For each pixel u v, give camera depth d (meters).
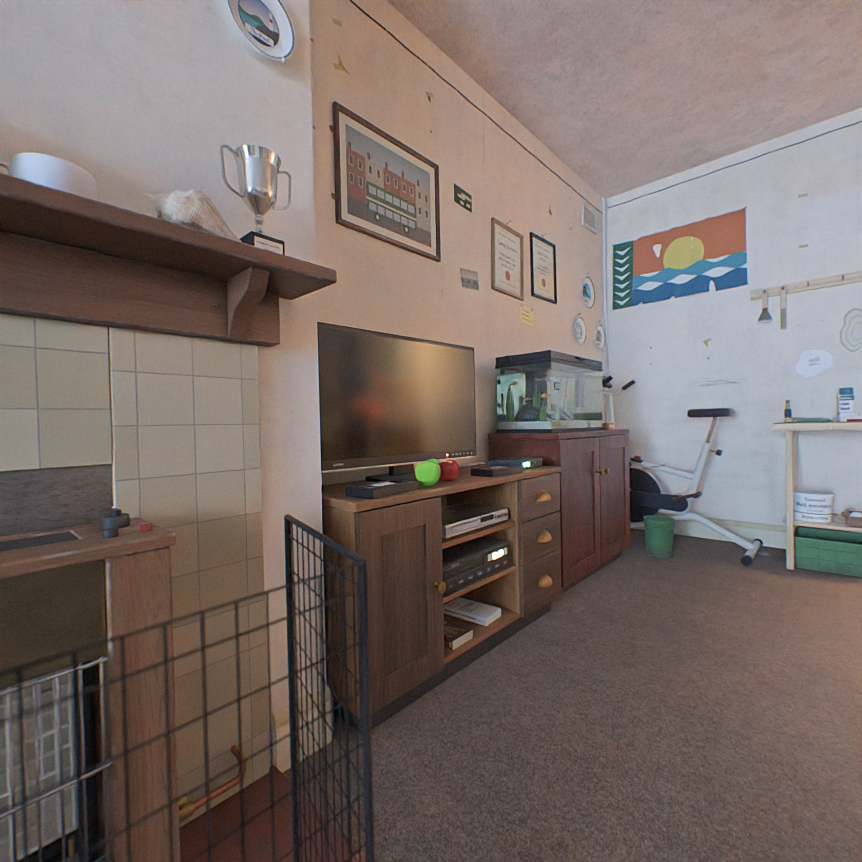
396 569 1.217
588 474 2.240
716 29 1.967
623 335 3.386
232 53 0.991
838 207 2.560
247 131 1.015
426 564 1.294
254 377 1.003
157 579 0.680
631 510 3.078
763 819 0.899
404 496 1.227
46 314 0.719
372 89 1.744
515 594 1.705
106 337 0.801
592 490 2.275
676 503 2.836
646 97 2.372
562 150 2.818
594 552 2.282
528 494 1.717
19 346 0.716
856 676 1.385
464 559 1.477
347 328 1.375
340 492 1.290
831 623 1.743
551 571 1.849
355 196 1.673
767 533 2.807
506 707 1.271
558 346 2.882
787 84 2.301
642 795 0.963
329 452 1.328
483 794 0.974
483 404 2.273
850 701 1.264
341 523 1.162
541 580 1.773
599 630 1.727
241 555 0.979
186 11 0.921
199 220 0.802
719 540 2.969
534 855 0.835
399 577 1.225
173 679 0.696
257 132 1.032
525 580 1.697
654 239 3.212
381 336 1.467
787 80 2.274
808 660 1.482
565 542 2.032
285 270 0.880
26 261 0.700
